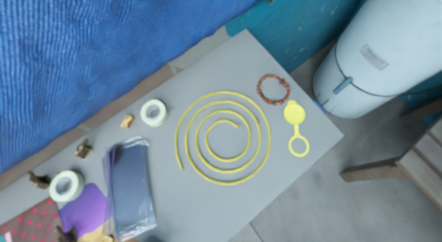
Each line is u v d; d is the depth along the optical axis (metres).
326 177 0.997
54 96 0.270
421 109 0.961
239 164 0.422
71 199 0.394
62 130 0.336
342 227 0.929
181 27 0.342
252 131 0.444
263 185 0.409
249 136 0.435
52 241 0.378
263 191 0.406
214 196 0.403
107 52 0.271
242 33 0.526
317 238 0.915
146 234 0.383
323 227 0.929
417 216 0.942
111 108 0.434
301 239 0.914
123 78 0.338
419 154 0.643
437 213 0.946
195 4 0.329
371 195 0.971
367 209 0.952
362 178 0.856
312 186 0.984
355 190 0.978
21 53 0.202
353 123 1.083
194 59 0.492
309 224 0.933
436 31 0.520
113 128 0.447
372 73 0.727
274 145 0.435
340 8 0.888
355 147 1.043
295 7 0.620
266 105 0.463
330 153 1.033
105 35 0.250
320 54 1.217
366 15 0.672
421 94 1.022
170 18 0.307
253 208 0.396
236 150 0.432
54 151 0.422
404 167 0.619
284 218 0.941
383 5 0.599
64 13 0.204
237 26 0.503
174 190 0.407
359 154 1.031
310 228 0.928
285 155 0.428
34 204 0.399
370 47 0.678
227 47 0.512
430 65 0.613
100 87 0.313
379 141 1.052
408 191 0.976
